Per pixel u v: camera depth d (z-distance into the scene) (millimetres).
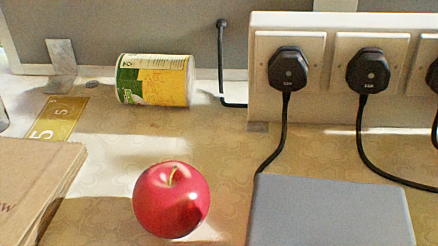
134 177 529
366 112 579
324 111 585
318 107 582
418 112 570
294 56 503
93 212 486
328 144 567
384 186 368
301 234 331
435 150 551
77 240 456
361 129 589
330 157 547
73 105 656
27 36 690
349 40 508
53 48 692
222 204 490
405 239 324
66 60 704
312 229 334
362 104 541
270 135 585
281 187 371
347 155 549
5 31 687
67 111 644
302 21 518
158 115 630
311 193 364
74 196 507
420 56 511
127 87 606
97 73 718
